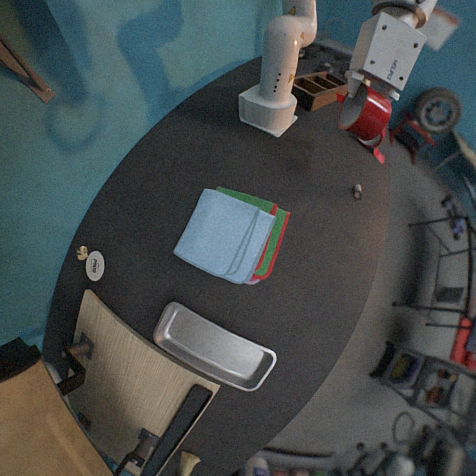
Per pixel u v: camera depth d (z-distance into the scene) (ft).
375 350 3.102
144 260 0.962
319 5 1.633
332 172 1.134
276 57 0.637
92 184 1.040
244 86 1.469
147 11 0.387
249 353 0.807
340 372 3.013
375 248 0.975
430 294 3.394
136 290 0.910
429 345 2.817
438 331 2.914
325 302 0.892
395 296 3.510
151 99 1.091
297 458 1.786
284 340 0.837
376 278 3.691
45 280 0.776
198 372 0.748
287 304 0.896
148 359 0.727
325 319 0.864
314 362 0.787
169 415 0.603
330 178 1.119
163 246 0.987
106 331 0.757
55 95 0.366
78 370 0.470
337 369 3.051
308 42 0.577
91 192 1.065
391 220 4.153
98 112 0.730
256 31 1.333
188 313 0.870
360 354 3.120
